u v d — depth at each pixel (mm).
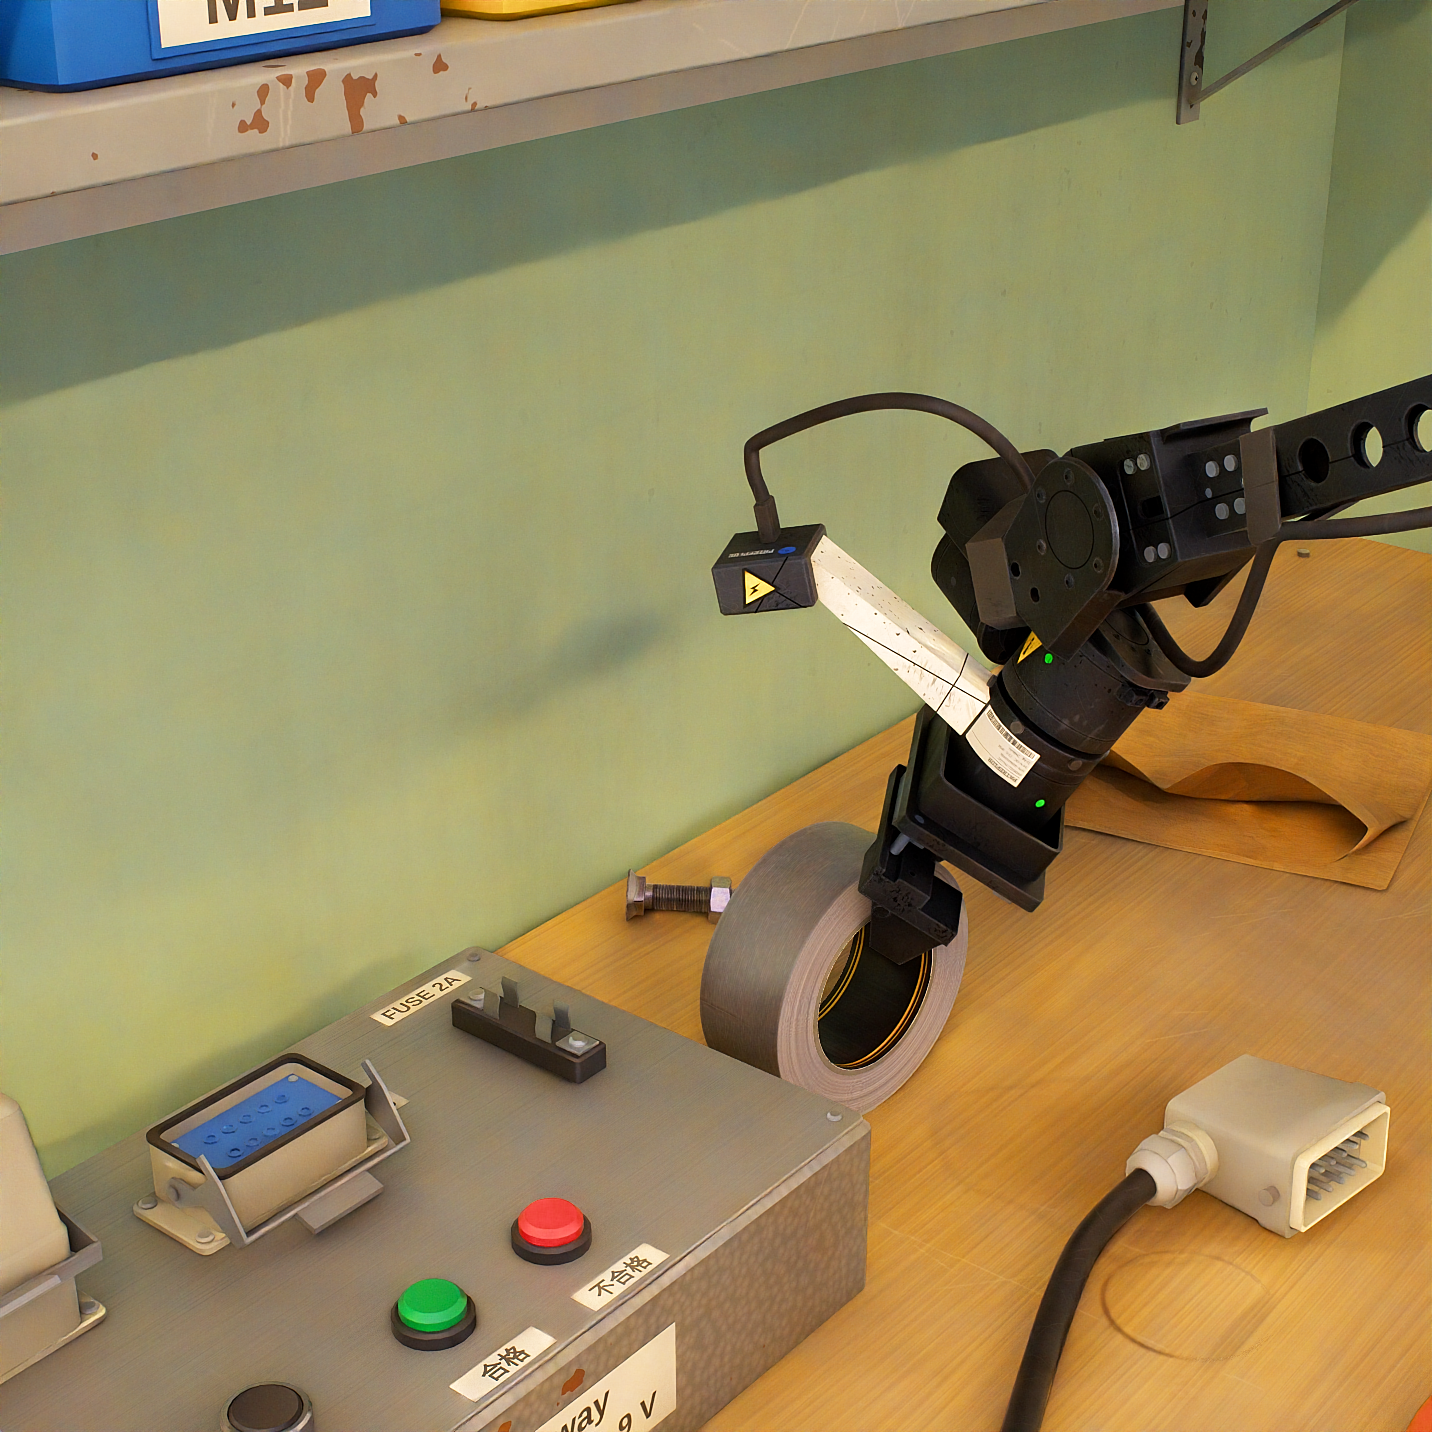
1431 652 1556
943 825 976
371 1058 947
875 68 1294
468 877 1199
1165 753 1399
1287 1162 957
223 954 1074
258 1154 834
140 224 930
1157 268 1615
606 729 1258
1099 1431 867
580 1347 789
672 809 1326
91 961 1011
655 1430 840
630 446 1211
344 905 1130
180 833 1033
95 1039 1025
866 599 976
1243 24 1623
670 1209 854
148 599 984
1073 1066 1095
